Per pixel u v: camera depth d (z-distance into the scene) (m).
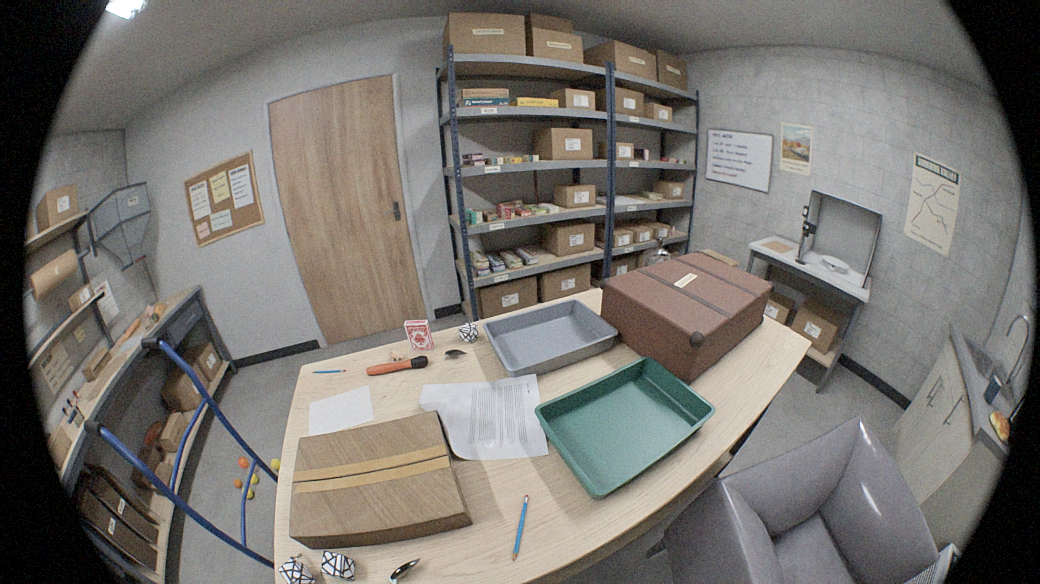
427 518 0.320
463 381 0.680
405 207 2.066
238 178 1.327
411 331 0.758
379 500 0.335
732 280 0.770
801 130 1.438
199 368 1.242
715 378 0.620
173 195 1.012
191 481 0.687
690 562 0.469
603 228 2.631
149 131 0.625
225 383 1.567
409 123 1.817
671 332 0.607
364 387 0.647
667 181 2.717
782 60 1.292
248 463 0.971
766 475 0.459
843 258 1.362
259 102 1.194
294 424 0.509
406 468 0.395
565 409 0.572
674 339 0.602
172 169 0.930
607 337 0.725
